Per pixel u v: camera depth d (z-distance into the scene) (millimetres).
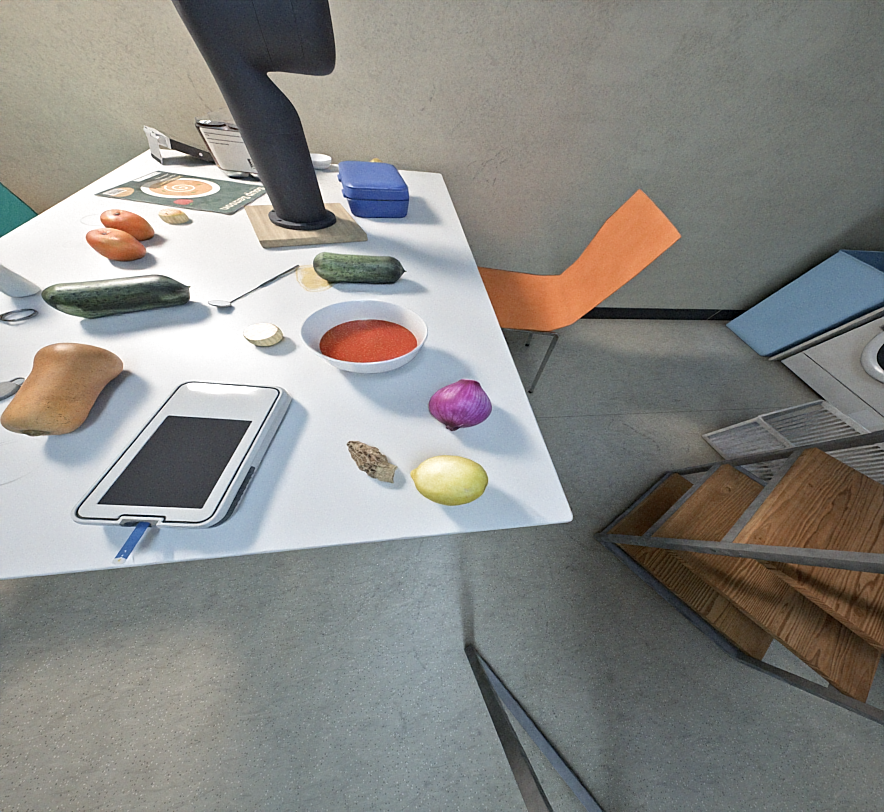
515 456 317
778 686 747
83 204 554
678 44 687
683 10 639
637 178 966
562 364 1411
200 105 714
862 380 1304
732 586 663
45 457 267
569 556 886
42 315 372
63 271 429
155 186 626
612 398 1307
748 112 823
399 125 783
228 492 242
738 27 670
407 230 626
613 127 829
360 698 659
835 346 1378
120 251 437
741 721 699
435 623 754
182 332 379
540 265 1278
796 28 679
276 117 405
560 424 1188
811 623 634
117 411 302
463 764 615
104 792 550
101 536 234
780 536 536
